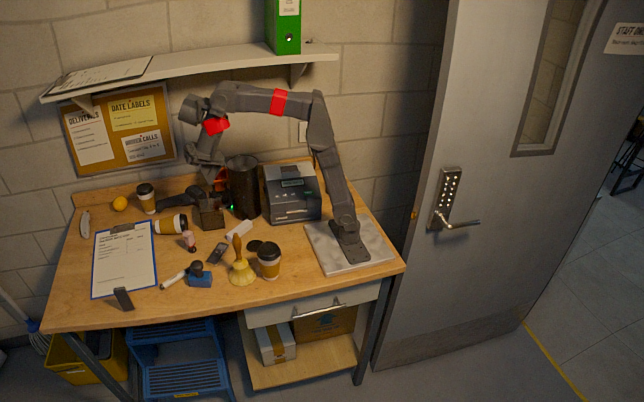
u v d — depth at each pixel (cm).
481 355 168.6
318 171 145.7
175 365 139.5
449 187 97.8
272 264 93.5
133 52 100.5
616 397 141.7
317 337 155.8
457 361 167.0
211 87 116.5
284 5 88.6
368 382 159.7
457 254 120.4
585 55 82.6
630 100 96.7
